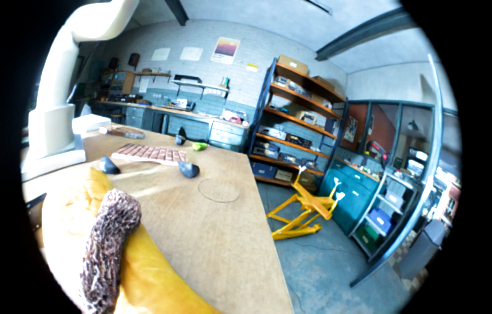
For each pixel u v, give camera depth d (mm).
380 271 415
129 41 1391
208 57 1836
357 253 801
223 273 72
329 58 1783
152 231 85
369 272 355
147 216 97
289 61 1551
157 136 357
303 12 899
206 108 2130
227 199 172
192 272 65
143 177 151
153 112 1536
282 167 2360
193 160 266
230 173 258
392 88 841
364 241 851
